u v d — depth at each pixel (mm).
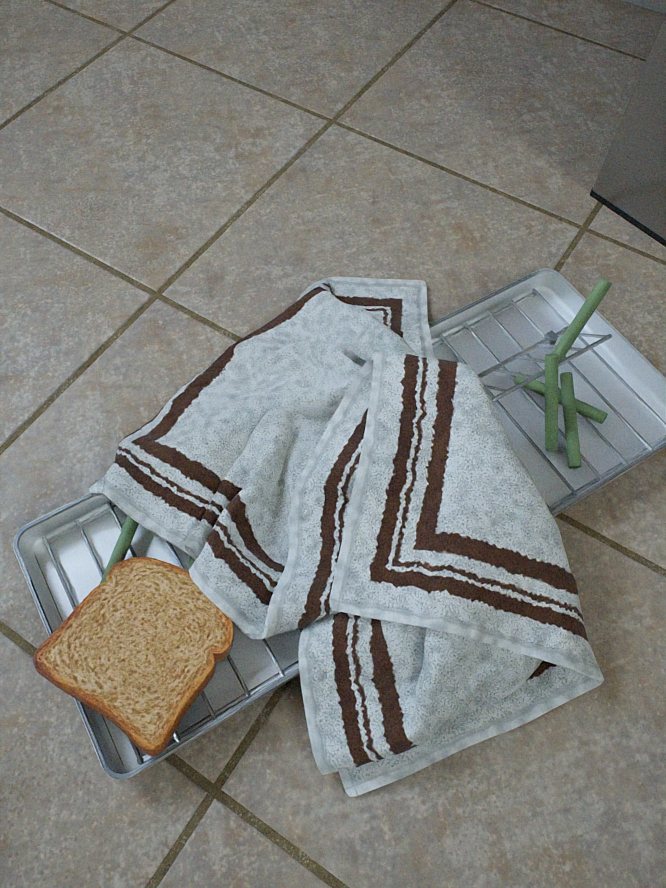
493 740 507
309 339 658
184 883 463
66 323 690
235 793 489
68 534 578
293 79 882
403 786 492
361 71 891
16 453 619
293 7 960
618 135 712
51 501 596
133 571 531
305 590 516
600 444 623
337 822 481
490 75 889
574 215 768
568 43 924
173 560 567
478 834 478
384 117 847
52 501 596
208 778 494
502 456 524
